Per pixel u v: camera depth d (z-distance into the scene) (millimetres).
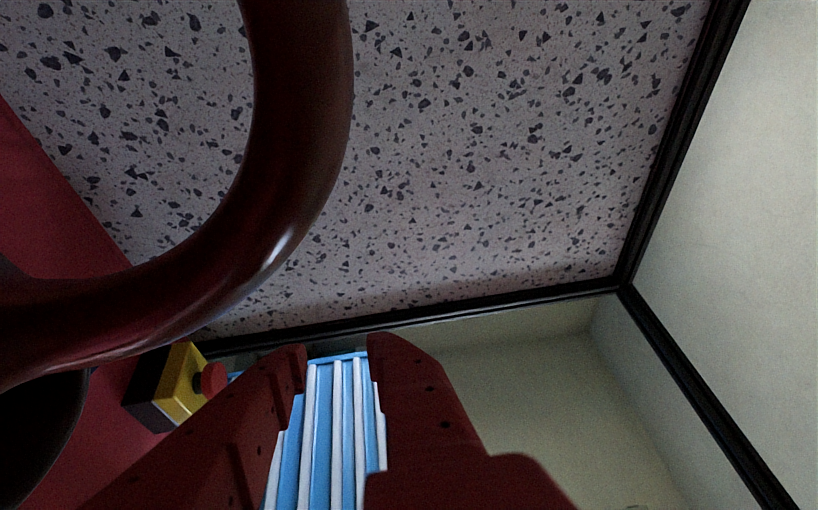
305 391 1523
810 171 1401
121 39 311
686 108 394
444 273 530
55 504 318
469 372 3131
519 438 2736
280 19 68
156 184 394
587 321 3238
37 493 304
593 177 458
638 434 2688
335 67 75
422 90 367
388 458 57
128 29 307
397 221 463
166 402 408
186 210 418
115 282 96
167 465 60
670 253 2172
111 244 426
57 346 91
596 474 2535
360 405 1440
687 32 364
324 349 3033
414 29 333
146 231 428
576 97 391
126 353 96
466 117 390
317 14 70
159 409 415
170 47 319
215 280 88
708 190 1853
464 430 61
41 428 132
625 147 437
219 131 368
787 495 369
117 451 390
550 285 575
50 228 353
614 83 387
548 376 3048
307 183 82
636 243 511
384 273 516
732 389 1892
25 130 343
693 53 376
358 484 1232
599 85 386
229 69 335
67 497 329
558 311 3101
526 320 3124
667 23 356
